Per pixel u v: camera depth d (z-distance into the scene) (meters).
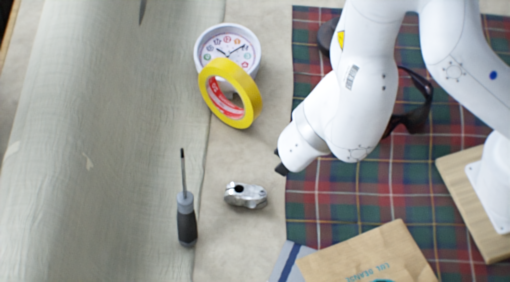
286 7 2.148
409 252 1.830
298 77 2.045
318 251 1.830
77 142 1.773
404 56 2.074
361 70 1.630
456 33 1.508
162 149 1.953
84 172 1.763
